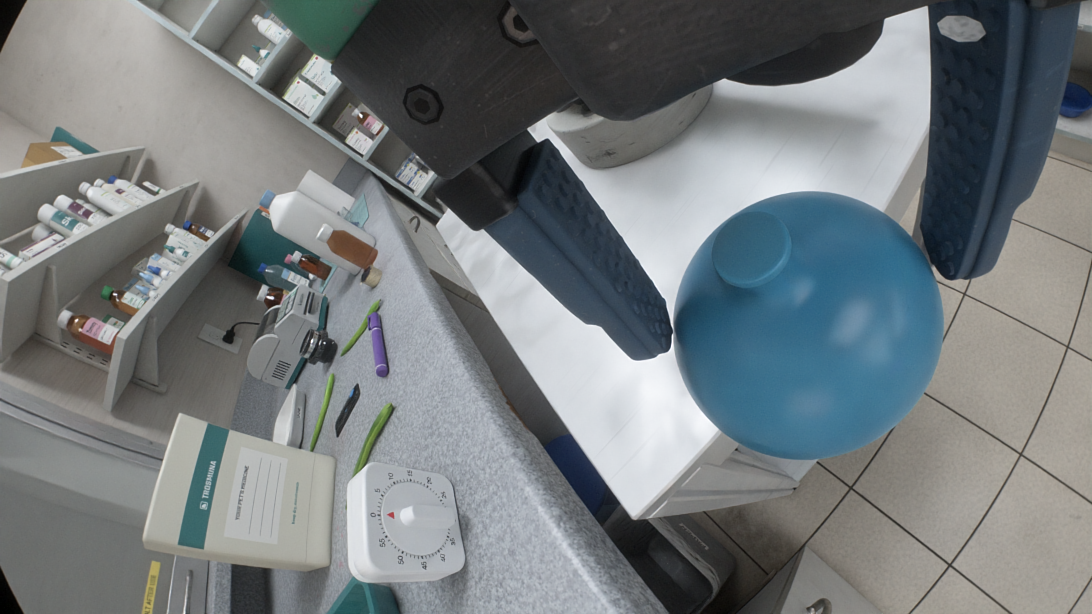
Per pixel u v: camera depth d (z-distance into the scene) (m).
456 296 0.709
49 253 0.320
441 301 0.407
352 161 1.360
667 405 0.170
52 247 0.331
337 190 1.183
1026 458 0.438
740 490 0.302
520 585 0.170
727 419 0.077
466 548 0.204
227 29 0.817
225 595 0.303
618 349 0.203
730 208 0.194
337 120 1.197
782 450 0.070
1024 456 0.443
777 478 0.396
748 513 0.809
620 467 0.170
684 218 0.212
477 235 0.378
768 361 0.065
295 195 0.543
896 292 0.054
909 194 0.159
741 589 0.726
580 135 0.258
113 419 0.402
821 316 0.059
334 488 0.359
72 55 0.525
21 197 0.337
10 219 0.323
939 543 0.499
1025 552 0.364
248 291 1.094
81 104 0.623
